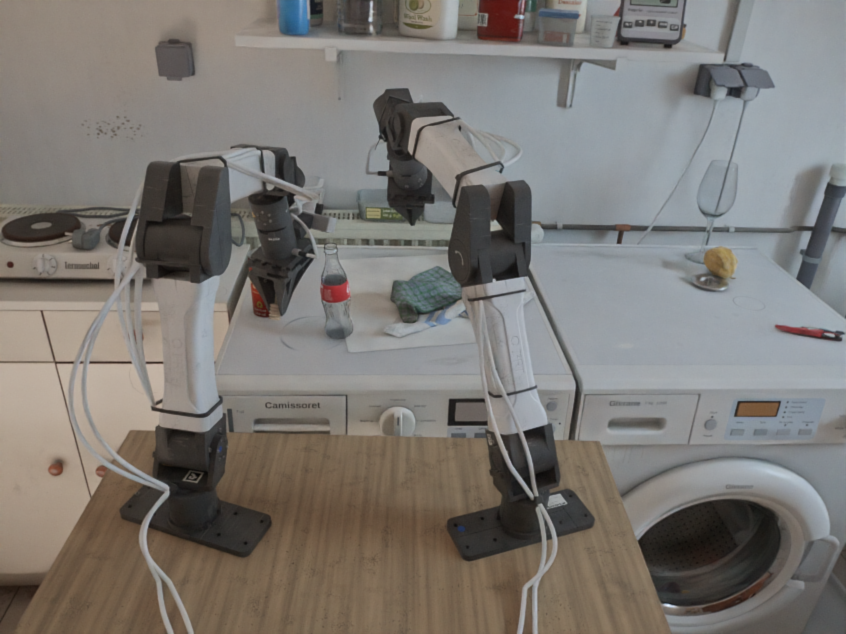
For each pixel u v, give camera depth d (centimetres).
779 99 159.4
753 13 149.7
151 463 101.9
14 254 132.6
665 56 124.1
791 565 132.7
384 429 111.6
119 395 140.6
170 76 143.7
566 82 154.4
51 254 133.1
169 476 88.5
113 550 87.4
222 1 141.9
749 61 154.7
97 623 78.1
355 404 111.4
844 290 186.3
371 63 149.7
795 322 134.7
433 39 123.3
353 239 159.5
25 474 149.1
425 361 116.4
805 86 158.3
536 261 155.4
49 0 139.8
